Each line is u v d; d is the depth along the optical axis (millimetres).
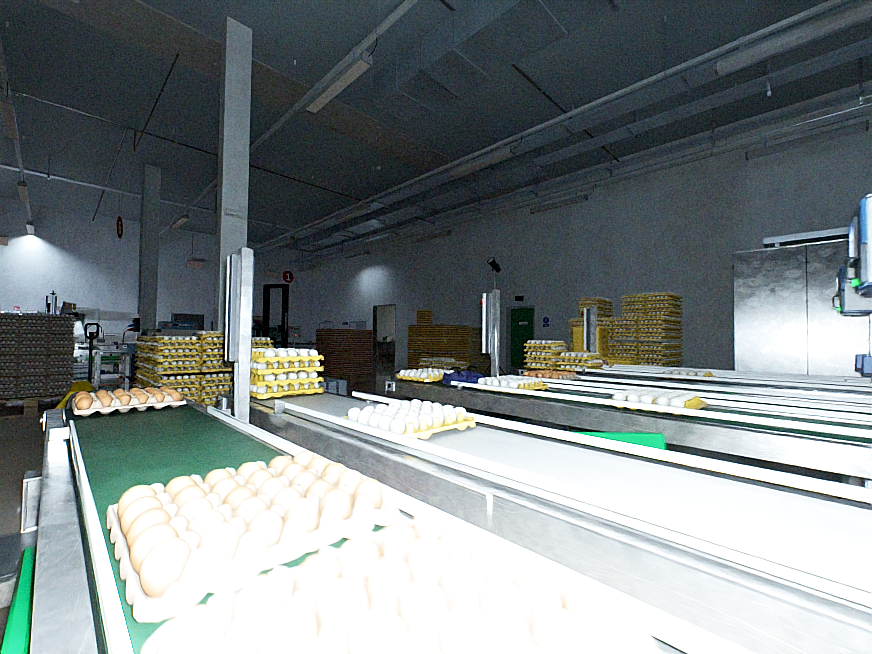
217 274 5436
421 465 795
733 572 438
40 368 5775
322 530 462
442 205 11599
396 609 318
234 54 5524
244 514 461
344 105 7498
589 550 532
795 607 386
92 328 14577
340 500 497
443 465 796
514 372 11768
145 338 3510
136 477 701
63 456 825
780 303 4115
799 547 488
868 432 1003
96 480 684
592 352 3420
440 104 6366
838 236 3978
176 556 368
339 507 493
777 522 555
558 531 565
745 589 413
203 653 244
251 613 298
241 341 1318
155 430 1048
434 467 783
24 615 501
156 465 766
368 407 1127
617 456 862
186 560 375
